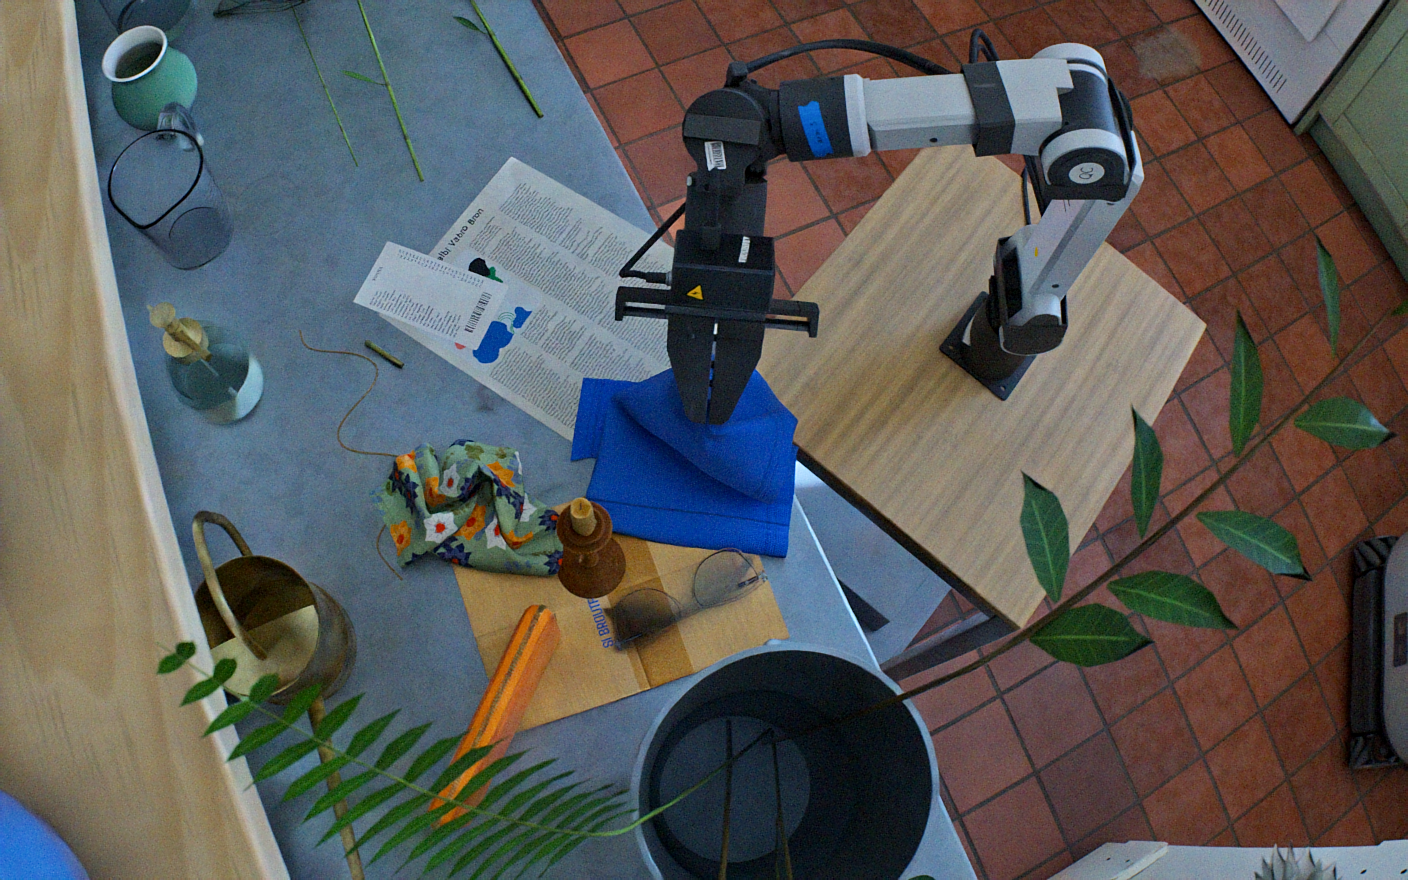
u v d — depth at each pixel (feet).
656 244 3.288
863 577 4.824
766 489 2.775
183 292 3.320
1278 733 4.972
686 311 2.482
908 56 2.392
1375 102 5.680
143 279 3.351
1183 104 6.854
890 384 3.318
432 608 2.860
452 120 3.532
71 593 1.100
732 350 2.494
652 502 2.904
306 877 2.553
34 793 1.001
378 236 3.359
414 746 2.702
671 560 2.867
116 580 1.105
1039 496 1.197
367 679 2.784
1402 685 4.339
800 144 2.253
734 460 2.671
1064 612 1.233
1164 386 3.249
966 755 5.164
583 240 3.307
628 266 2.510
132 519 1.134
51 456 1.172
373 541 2.948
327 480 3.030
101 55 3.801
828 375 3.344
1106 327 3.353
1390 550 4.896
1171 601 1.051
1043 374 3.298
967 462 3.193
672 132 6.895
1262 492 5.613
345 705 1.004
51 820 0.988
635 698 2.729
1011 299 2.917
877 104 2.205
